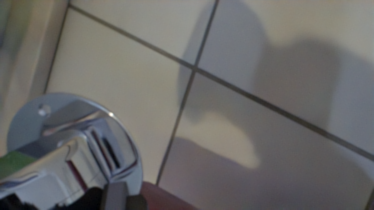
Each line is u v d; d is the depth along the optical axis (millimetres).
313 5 372
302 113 376
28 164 200
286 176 383
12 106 535
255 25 399
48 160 199
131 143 232
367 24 351
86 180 207
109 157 237
